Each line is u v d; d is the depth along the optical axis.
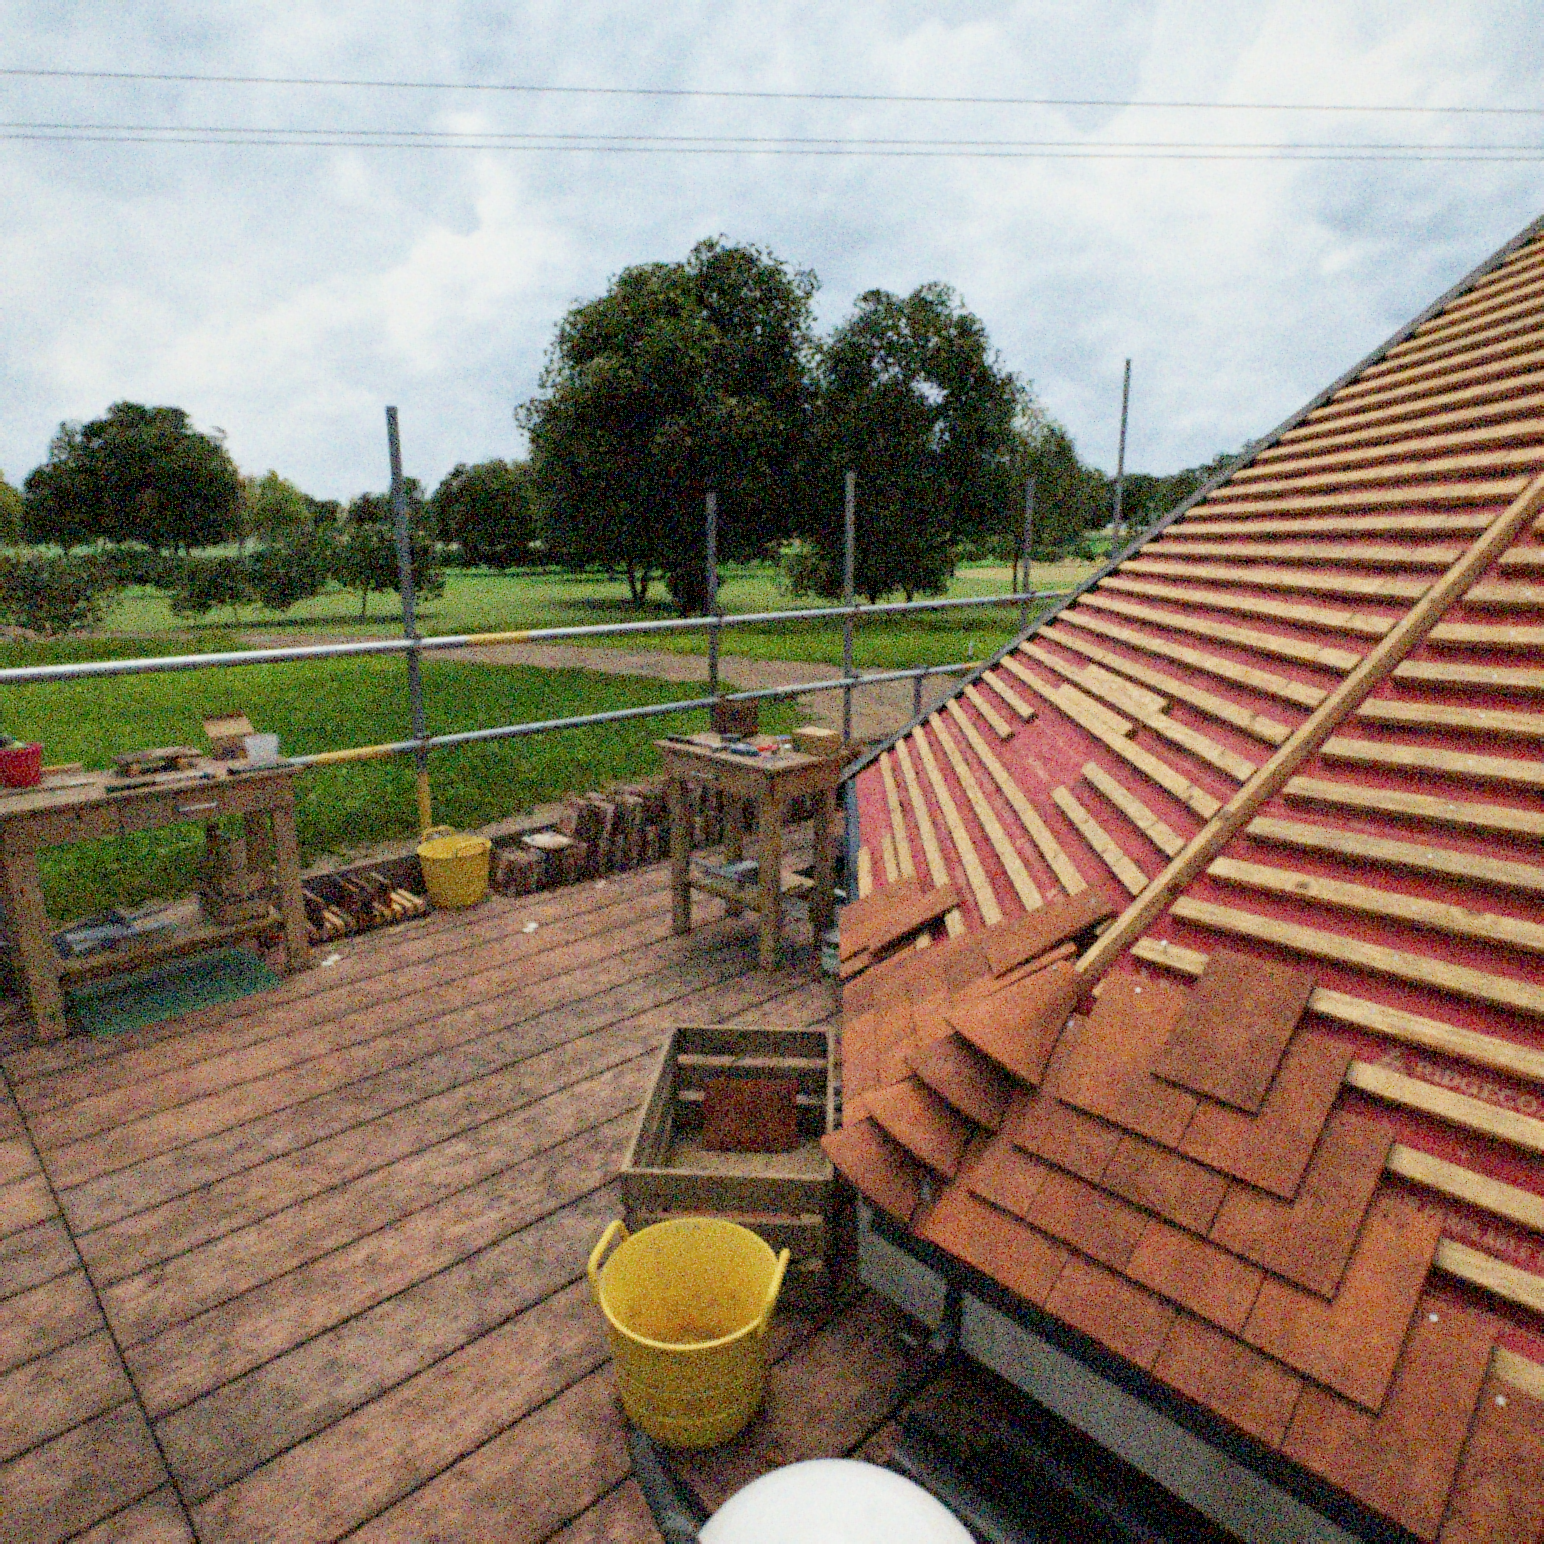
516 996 3.422
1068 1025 1.780
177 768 3.478
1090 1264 1.503
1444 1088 1.470
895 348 48.938
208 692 27.399
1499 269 3.449
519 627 46.018
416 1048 3.075
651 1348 1.631
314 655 3.940
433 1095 2.820
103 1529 1.580
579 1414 1.783
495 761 18.766
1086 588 4.255
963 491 49.321
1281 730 1.992
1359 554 2.386
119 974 3.615
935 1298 1.697
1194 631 2.854
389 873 4.316
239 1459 1.699
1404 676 1.883
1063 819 2.560
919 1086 1.776
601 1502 1.620
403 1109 2.744
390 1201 2.362
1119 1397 1.457
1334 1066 1.521
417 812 15.184
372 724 22.276
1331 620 2.217
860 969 2.609
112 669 3.480
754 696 5.618
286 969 3.649
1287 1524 1.298
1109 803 2.429
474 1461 1.693
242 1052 3.056
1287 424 3.826
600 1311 2.021
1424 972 1.552
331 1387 1.843
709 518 5.282
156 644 38.672
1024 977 1.932
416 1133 2.633
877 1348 1.924
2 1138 2.622
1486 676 1.798
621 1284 1.848
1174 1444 1.402
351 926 3.944
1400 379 3.254
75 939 3.175
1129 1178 1.544
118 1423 1.770
